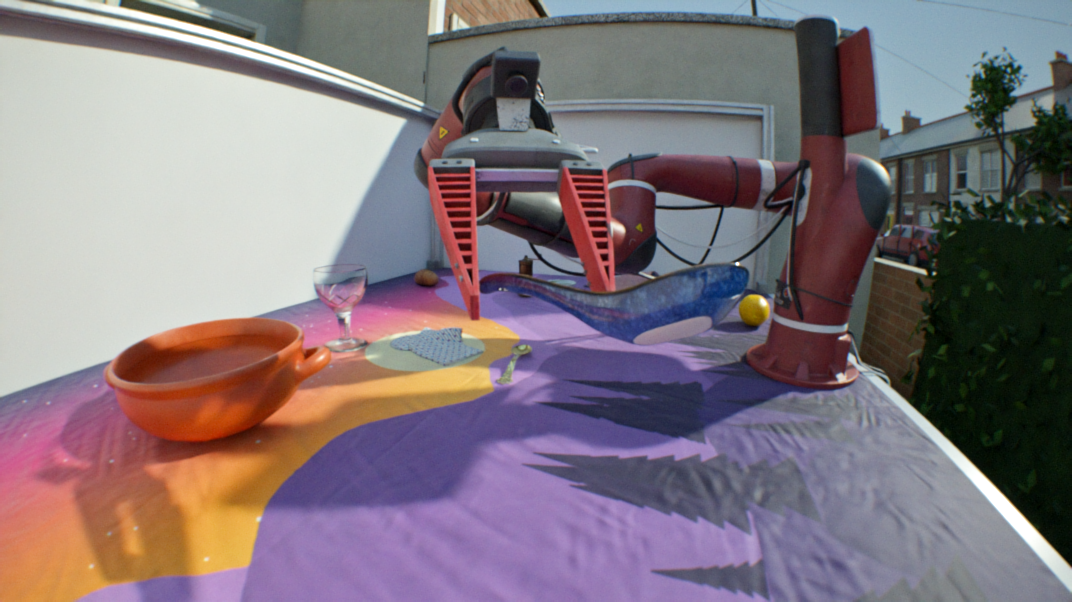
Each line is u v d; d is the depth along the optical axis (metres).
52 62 0.299
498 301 1.090
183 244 0.651
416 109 1.371
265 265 0.877
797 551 0.239
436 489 0.336
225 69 0.671
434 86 1.817
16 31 0.219
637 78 1.560
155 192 0.572
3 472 0.163
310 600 0.195
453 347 0.707
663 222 1.402
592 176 0.277
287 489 0.304
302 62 0.846
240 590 0.185
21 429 0.232
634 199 0.733
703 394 0.537
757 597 0.205
